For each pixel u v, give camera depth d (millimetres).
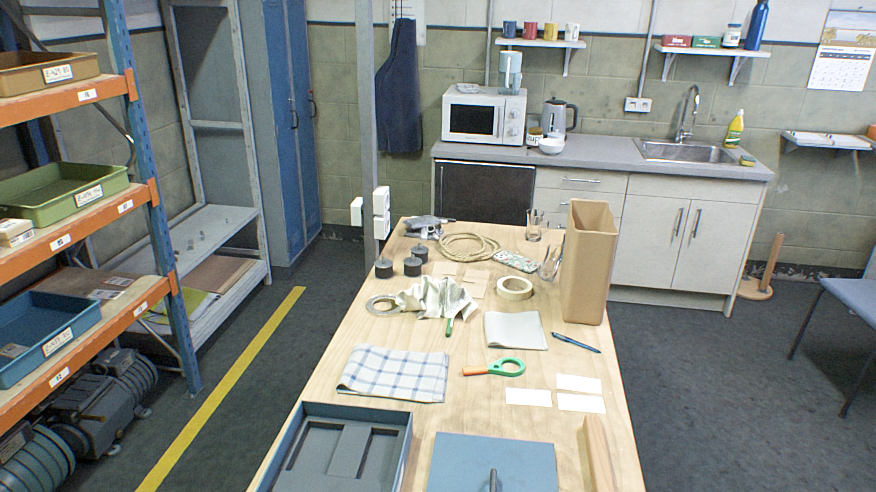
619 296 3299
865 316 2334
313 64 3463
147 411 2347
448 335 1407
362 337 1401
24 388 1590
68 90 1627
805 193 3352
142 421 2314
